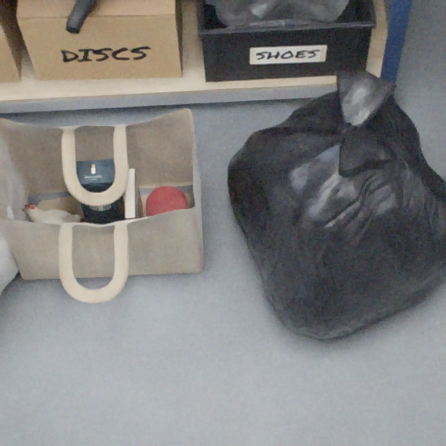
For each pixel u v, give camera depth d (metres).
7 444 2.057
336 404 2.068
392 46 2.115
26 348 2.137
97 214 2.112
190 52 2.277
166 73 2.234
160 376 2.104
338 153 1.813
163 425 2.062
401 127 1.893
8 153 2.118
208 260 2.204
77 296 1.902
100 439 2.055
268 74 2.225
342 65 2.205
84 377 2.108
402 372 2.091
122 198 2.136
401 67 2.385
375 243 1.871
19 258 2.091
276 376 2.096
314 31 2.086
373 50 2.263
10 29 2.174
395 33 2.076
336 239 1.835
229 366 2.108
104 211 2.102
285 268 1.933
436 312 2.140
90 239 2.050
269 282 1.987
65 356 2.127
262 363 2.108
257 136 1.948
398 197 1.838
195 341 2.132
